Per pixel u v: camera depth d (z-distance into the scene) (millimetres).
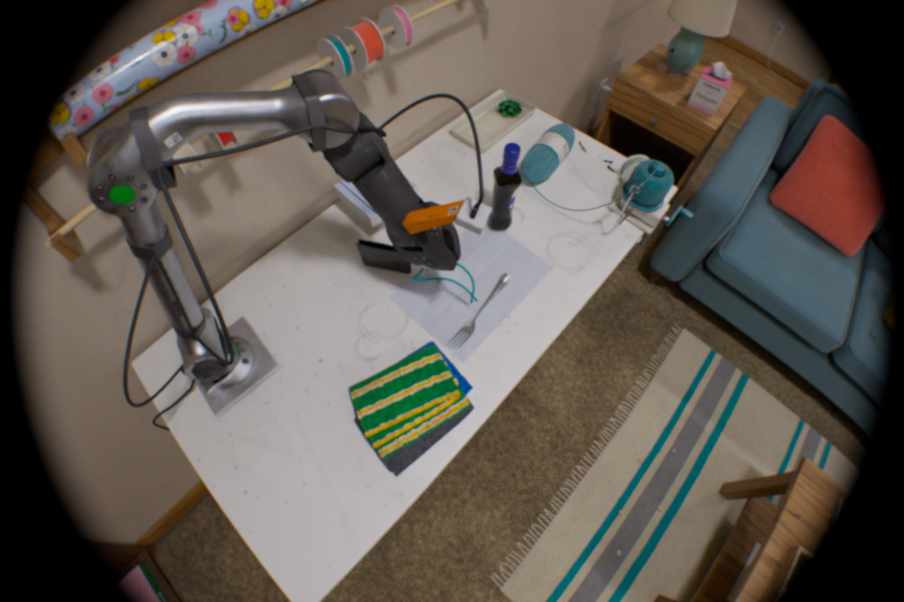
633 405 1437
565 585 1150
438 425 649
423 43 836
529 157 902
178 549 1184
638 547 1197
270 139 374
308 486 625
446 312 781
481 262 840
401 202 530
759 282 1226
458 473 1328
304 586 552
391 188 512
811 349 1232
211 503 1265
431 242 570
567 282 816
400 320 774
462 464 1342
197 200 664
